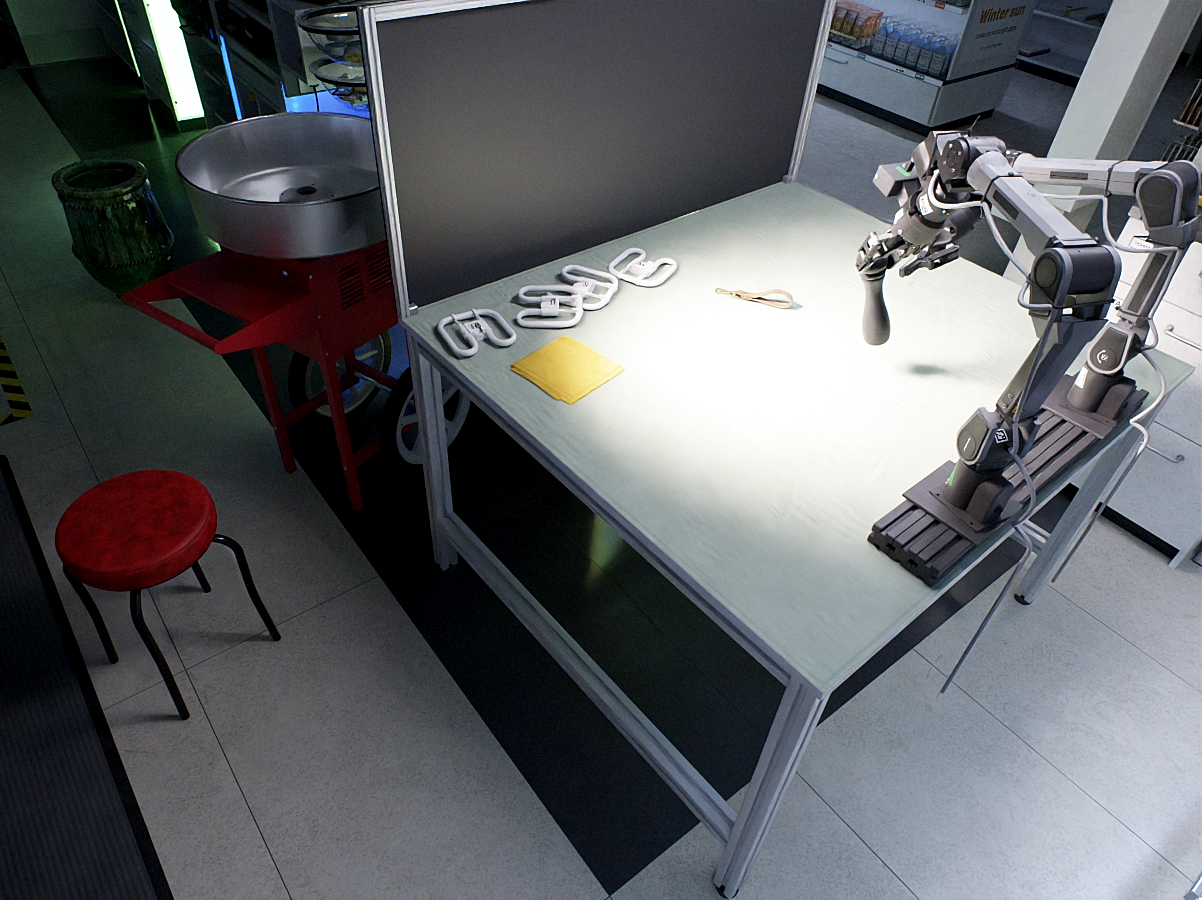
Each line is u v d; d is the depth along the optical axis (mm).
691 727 1901
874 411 1538
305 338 1963
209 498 1717
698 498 1336
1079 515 1997
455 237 1670
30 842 1620
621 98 1755
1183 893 1688
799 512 1326
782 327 1737
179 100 4169
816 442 1460
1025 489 1340
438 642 2031
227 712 1858
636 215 1988
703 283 1855
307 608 2083
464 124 1539
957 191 1237
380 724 1859
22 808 1668
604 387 1543
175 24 3974
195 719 1841
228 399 2678
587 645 2051
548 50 1571
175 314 3022
